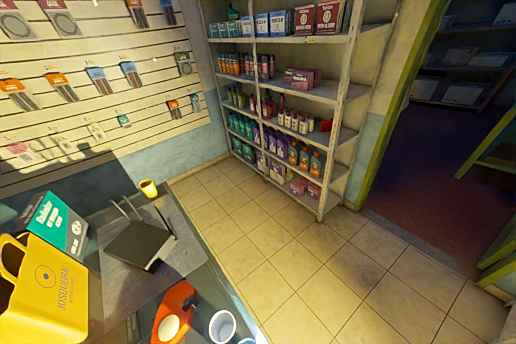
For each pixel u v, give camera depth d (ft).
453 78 11.182
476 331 4.029
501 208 6.001
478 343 3.907
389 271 4.933
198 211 7.224
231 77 6.537
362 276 4.905
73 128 5.825
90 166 6.478
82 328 1.984
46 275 1.914
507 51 9.641
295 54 5.479
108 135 6.362
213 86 7.714
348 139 4.774
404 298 4.487
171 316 1.924
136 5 5.174
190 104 7.486
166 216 3.103
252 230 6.322
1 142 5.194
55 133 5.665
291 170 7.203
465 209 6.075
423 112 11.050
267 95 6.685
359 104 4.688
